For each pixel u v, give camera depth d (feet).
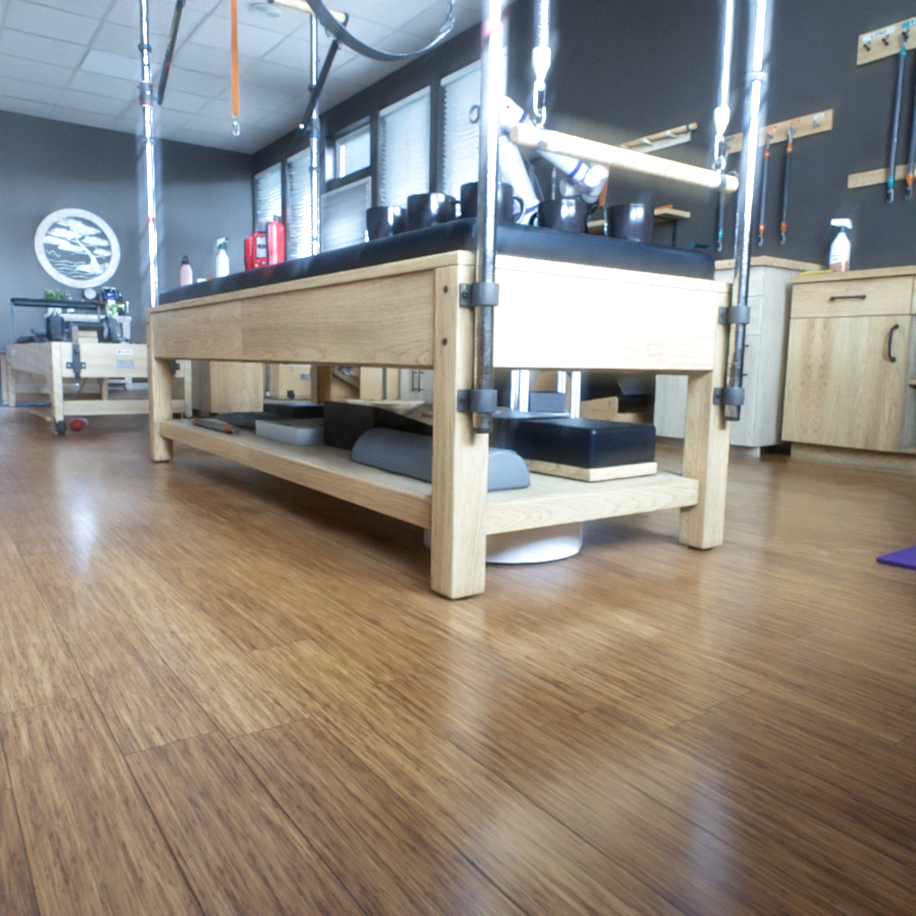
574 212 5.064
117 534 5.717
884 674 3.378
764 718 2.934
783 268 11.161
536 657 3.495
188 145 29.406
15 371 18.056
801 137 11.986
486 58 3.817
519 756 2.616
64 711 2.881
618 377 15.302
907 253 10.812
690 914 1.880
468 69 18.987
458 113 19.722
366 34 19.259
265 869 2.015
